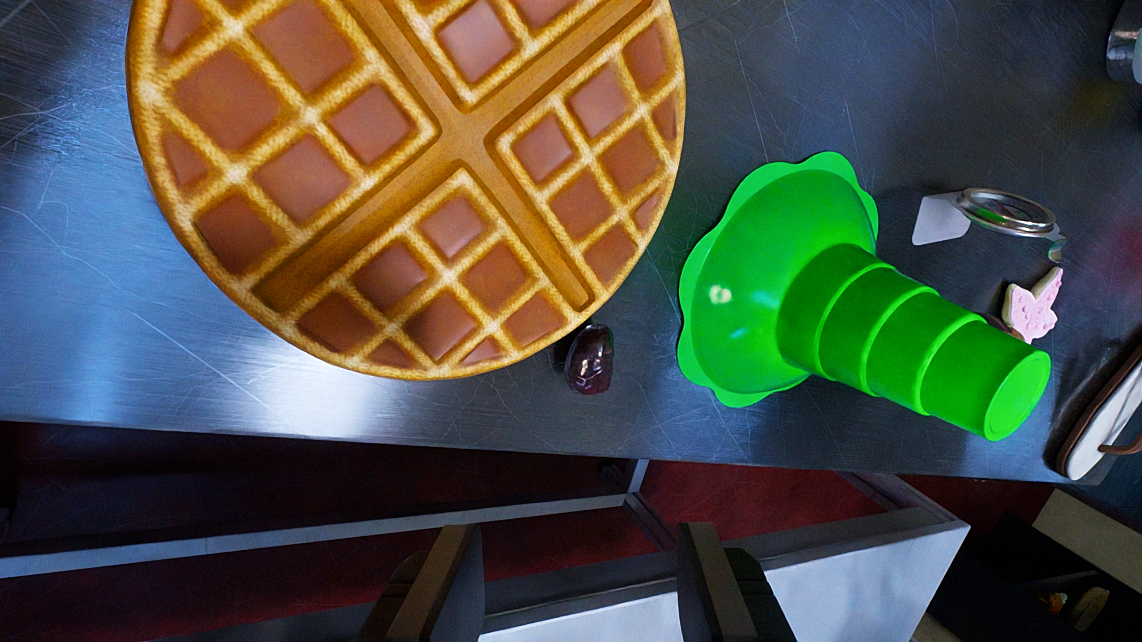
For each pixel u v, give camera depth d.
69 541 0.914
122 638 1.135
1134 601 2.667
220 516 1.134
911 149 0.354
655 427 0.342
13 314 0.185
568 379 0.281
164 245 0.196
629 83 0.208
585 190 0.217
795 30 0.282
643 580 0.553
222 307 0.211
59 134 0.174
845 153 0.329
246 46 0.153
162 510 1.078
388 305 0.199
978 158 0.389
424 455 1.297
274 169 0.168
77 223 0.183
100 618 1.101
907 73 0.328
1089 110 0.430
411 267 0.198
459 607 0.103
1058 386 0.601
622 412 0.325
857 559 0.699
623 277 0.239
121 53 0.173
